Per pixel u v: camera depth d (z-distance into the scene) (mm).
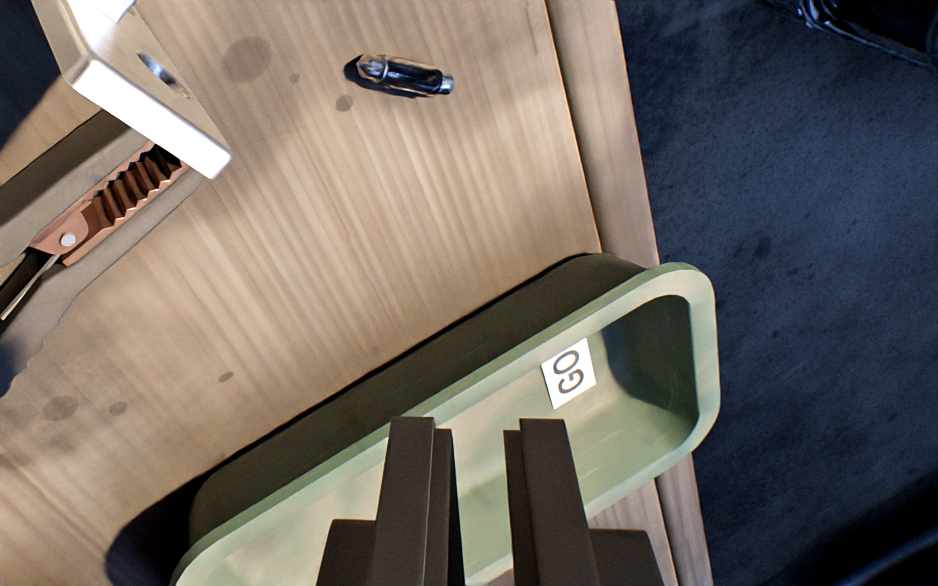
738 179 1882
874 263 2272
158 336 260
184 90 153
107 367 258
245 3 216
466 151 268
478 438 339
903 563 2976
